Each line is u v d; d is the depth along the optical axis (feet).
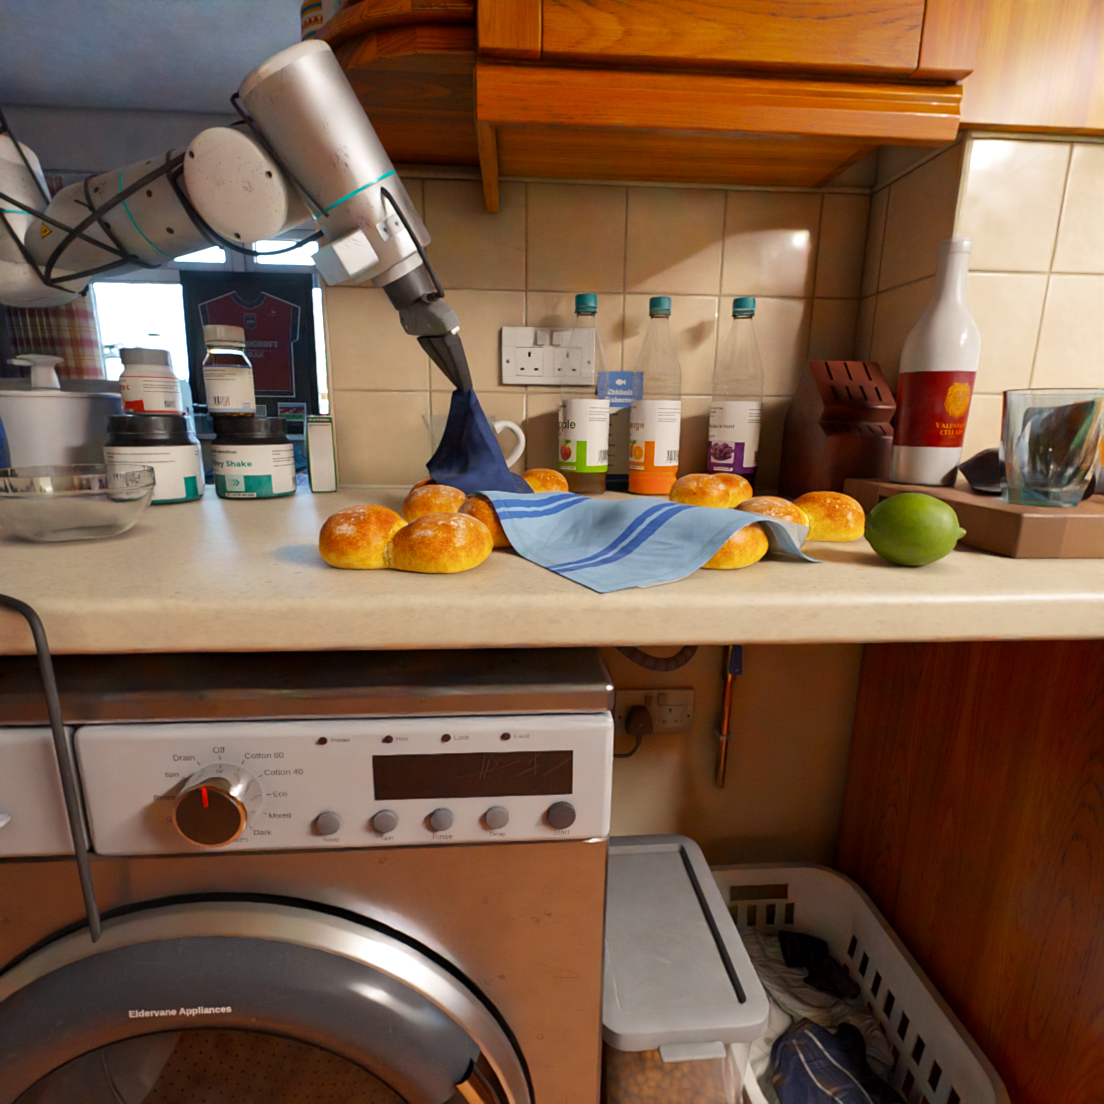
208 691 1.380
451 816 1.451
